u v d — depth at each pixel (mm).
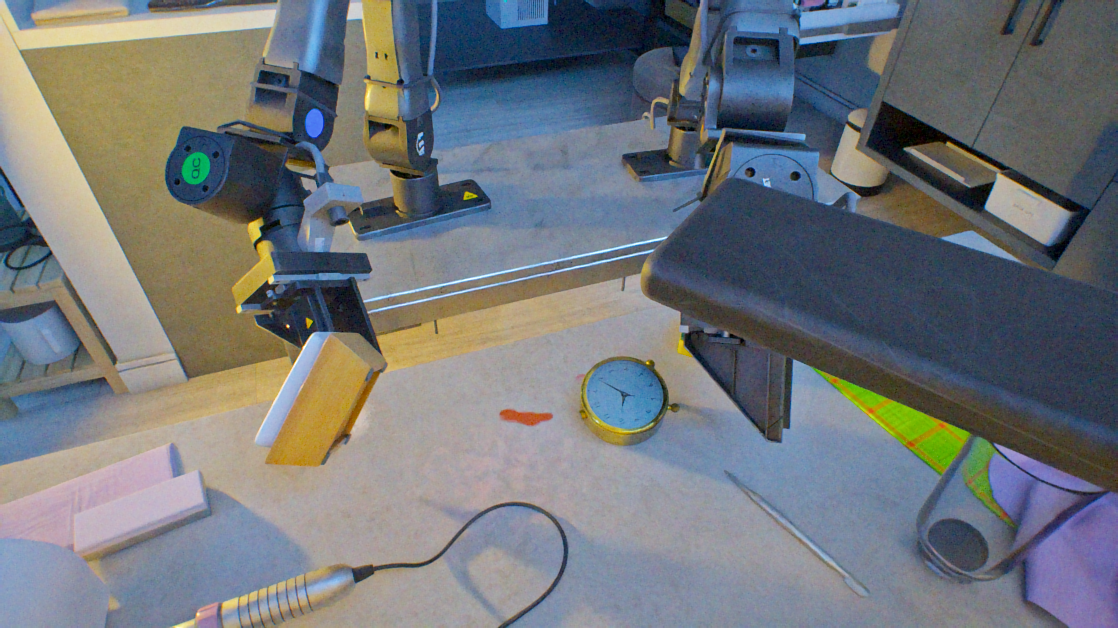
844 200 461
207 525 501
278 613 416
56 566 404
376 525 503
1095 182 1462
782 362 472
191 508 491
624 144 1020
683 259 163
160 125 1236
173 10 1155
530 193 899
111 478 531
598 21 3189
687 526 505
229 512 510
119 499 492
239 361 1644
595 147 1011
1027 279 158
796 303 150
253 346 1631
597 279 825
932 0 1741
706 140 452
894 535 501
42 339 1469
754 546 493
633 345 663
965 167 1949
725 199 186
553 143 1020
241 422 580
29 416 1524
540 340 667
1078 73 1447
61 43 1101
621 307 1858
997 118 1643
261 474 537
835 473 545
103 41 1121
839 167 2356
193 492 500
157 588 462
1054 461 127
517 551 487
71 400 1564
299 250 558
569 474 541
